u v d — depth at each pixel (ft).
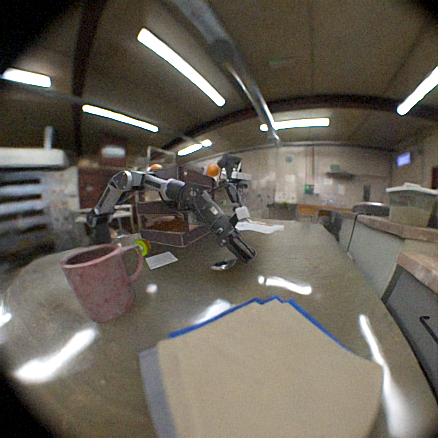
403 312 0.591
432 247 0.615
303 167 10.544
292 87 4.010
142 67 2.084
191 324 0.430
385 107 2.762
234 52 1.706
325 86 3.444
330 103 4.025
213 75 3.431
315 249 1.312
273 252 1.255
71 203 4.211
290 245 1.456
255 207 13.664
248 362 0.262
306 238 1.740
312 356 0.259
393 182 6.705
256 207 13.611
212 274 0.842
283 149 10.941
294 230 2.242
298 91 4.204
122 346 0.243
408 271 0.647
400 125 3.590
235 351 0.298
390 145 5.996
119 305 0.367
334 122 6.057
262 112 4.887
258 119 7.237
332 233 10.553
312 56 2.120
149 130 6.968
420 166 3.658
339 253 1.167
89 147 5.873
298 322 0.421
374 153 7.135
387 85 1.904
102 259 0.323
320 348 0.284
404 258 0.733
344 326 0.378
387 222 1.076
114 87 2.357
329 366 0.213
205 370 0.225
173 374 0.190
